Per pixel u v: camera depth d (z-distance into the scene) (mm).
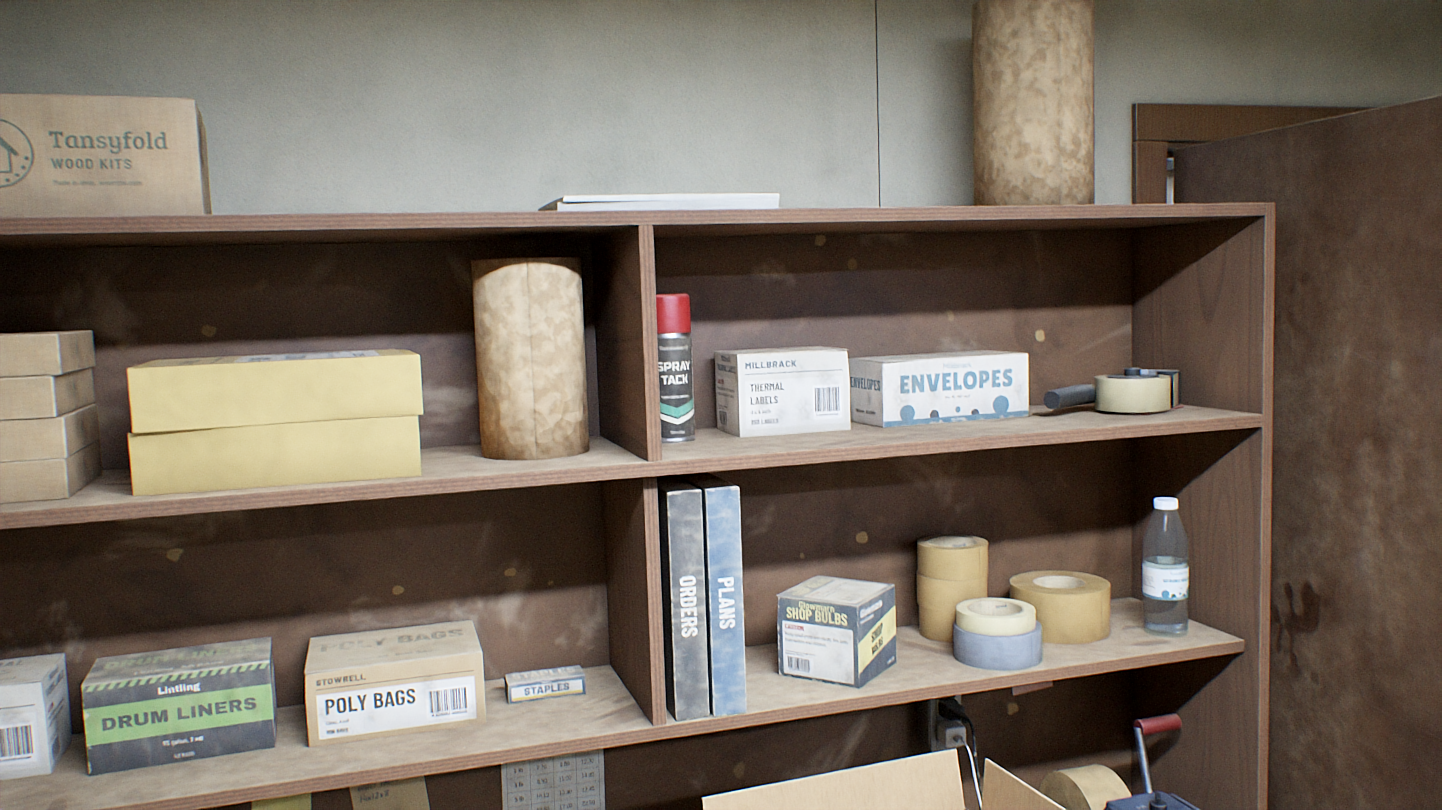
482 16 1587
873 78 1767
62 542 1460
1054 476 1890
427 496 1591
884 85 1773
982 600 1702
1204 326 1745
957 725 1788
